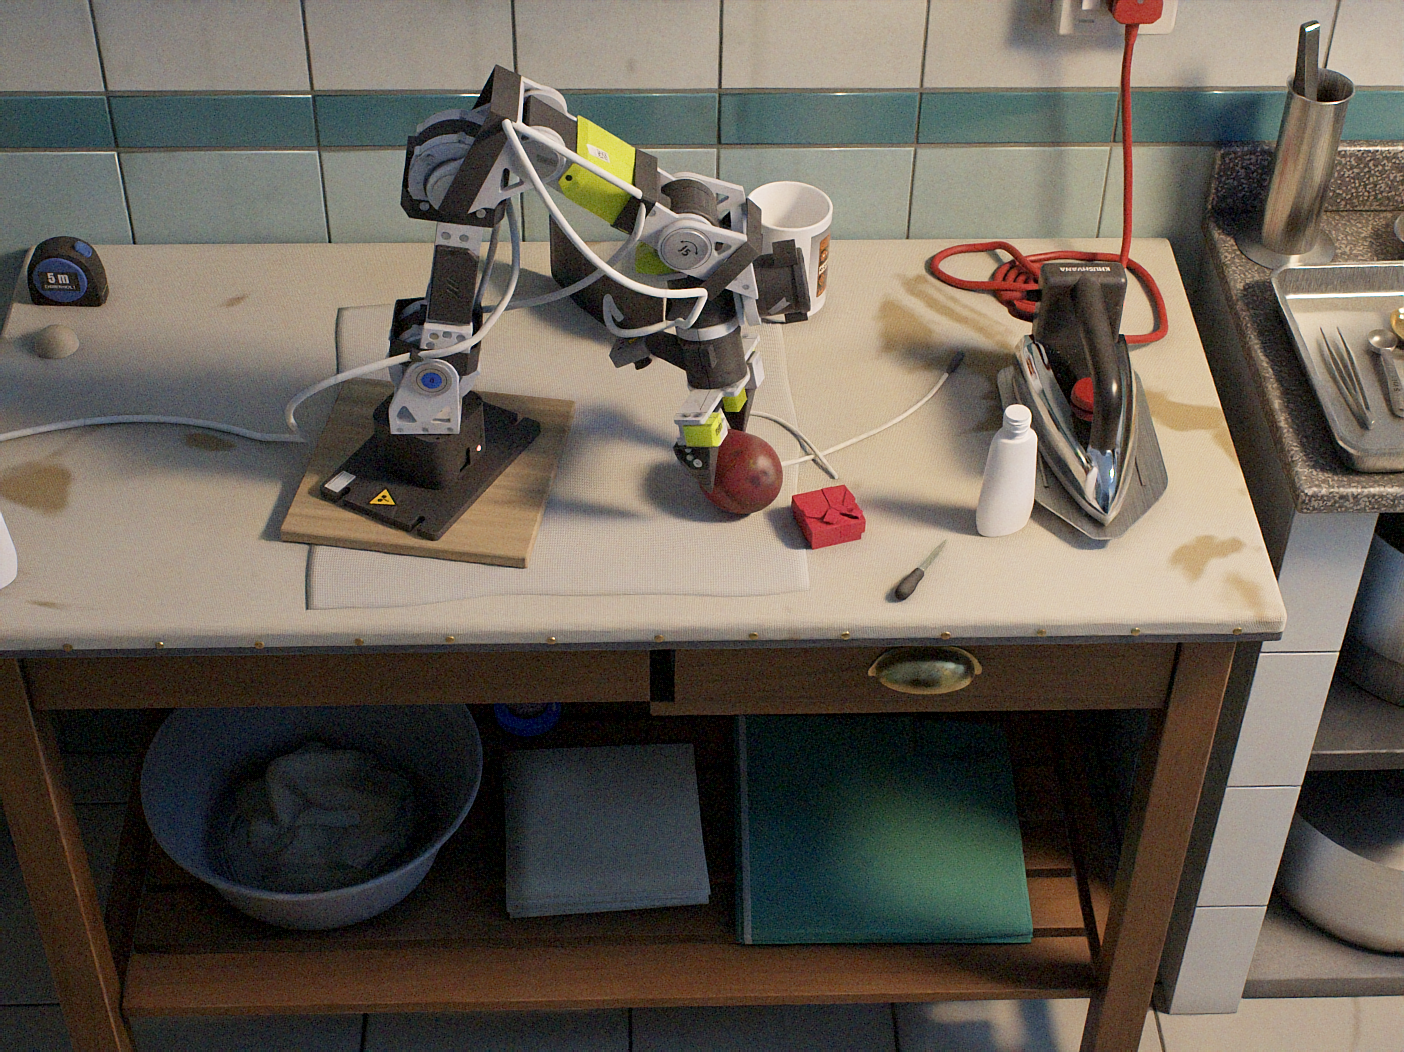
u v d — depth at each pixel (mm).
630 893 2515
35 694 2082
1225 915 2543
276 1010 2441
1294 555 2176
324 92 2299
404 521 2053
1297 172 2277
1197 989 2634
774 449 2172
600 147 1904
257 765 2663
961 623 2010
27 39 2245
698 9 2250
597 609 2008
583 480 2134
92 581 2023
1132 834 2294
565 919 2525
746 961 2487
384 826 2564
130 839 2621
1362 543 2168
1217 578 2052
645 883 2522
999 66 2305
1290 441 2134
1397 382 2185
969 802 2636
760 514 2103
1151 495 2106
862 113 2336
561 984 2460
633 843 2563
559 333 2299
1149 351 2296
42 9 2223
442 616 1998
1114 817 2890
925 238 2443
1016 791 2675
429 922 2519
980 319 2330
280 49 2263
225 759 2628
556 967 2477
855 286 2369
